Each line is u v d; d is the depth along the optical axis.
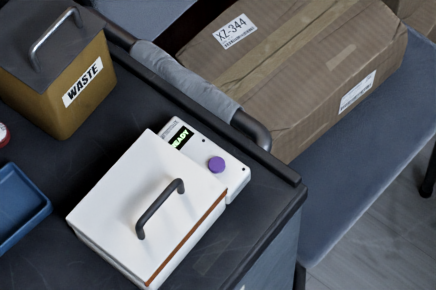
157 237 0.858
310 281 1.783
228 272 0.898
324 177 1.357
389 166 1.362
